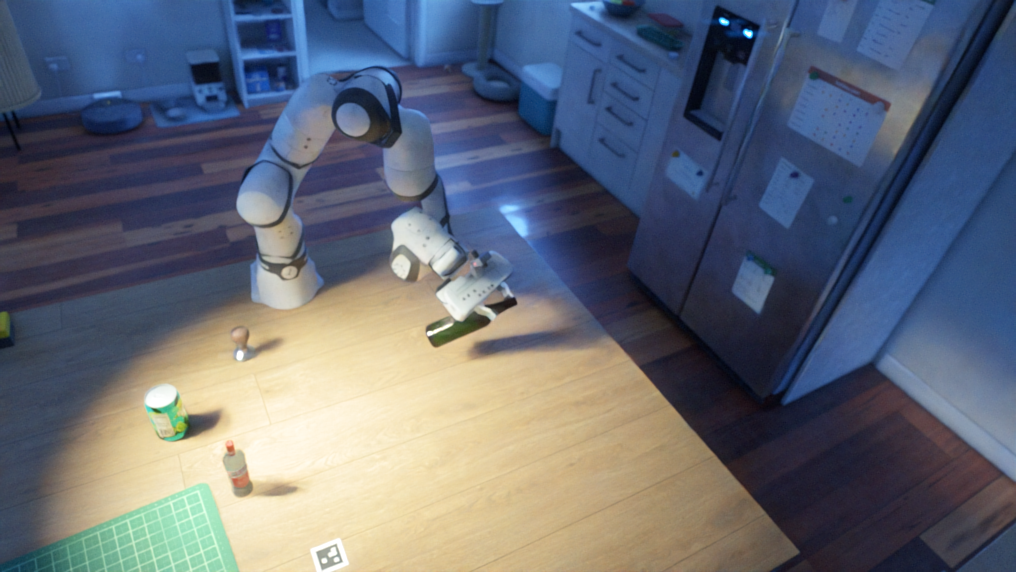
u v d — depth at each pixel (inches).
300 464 51.70
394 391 58.30
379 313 65.75
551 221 138.31
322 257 71.64
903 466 97.14
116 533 45.79
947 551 86.73
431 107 174.30
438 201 59.25
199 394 55.95
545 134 167.91
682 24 128.24
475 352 62.89
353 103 48.64
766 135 87.88
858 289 88.95
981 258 93.79
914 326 105.53
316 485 50.42
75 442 51.15
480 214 80.83
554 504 51.11
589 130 147.27
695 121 97.87
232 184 137.91
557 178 152.09
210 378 57.40
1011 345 93.05
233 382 57.31
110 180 134.96
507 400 58.72
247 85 163.94
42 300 106.81
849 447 99.04
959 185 84.04
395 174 53.84
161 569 44.19
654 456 55.48
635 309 119.16
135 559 44.53
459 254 55.22
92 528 45.88
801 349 96.06
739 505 52.50
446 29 191.44
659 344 112.70
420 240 57.06
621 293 122.28
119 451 50.94
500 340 64.44
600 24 133.29
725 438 98.29
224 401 55.65
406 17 189.42
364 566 45.90
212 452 51.73
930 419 104.97
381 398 57.55
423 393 58.44
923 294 102.86
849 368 109.96
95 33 148.42
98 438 51.64
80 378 55.98
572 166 157.07
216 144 149.81
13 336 58.32
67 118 152.87
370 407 56.68
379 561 46.28
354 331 63.51
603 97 139.82
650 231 114.73
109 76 155.38
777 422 101.61
